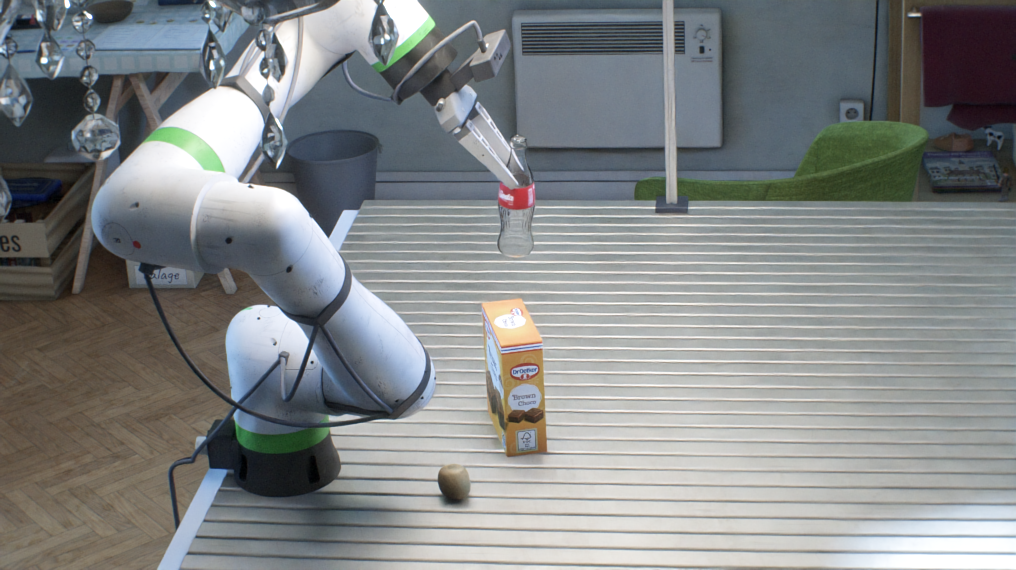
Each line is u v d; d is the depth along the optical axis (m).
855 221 3.687
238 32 5.682
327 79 6.203
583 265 3.558
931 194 5.615
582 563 2.656
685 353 3.217
